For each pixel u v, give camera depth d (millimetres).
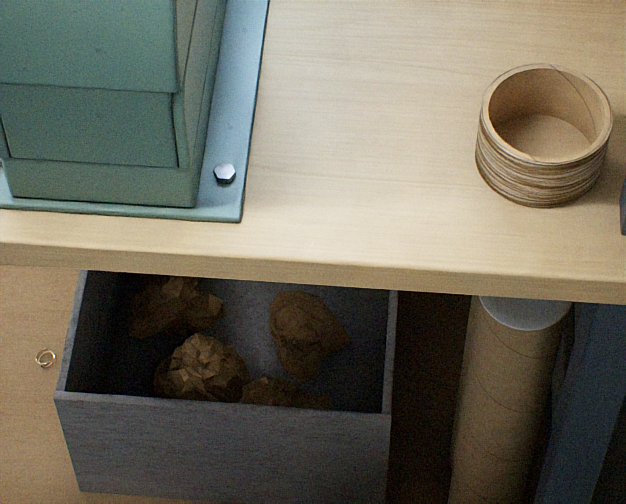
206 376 1635
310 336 1686
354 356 1738
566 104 1072
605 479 1559
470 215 1040
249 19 1134
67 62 929
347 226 1036
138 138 979
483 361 1300
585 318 1142
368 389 1714
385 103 1096
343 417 1478
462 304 1785
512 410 1340
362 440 1509
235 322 1764
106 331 1705
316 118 1089
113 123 969
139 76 932
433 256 1022
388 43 1127
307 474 1579
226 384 1641
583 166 1015
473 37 1130
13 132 985
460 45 1126
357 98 1099
